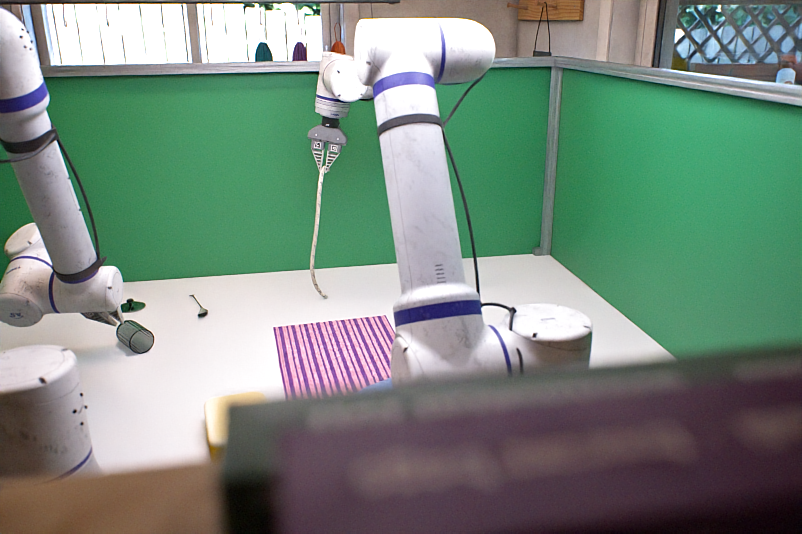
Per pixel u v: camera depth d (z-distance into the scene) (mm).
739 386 214
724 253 1529
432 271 1193
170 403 1557
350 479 172
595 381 268
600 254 2117
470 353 1162
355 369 1693
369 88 1841
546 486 169
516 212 2458
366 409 250
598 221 2115
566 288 2199
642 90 1816
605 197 2060
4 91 1149
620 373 274
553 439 188
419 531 155
